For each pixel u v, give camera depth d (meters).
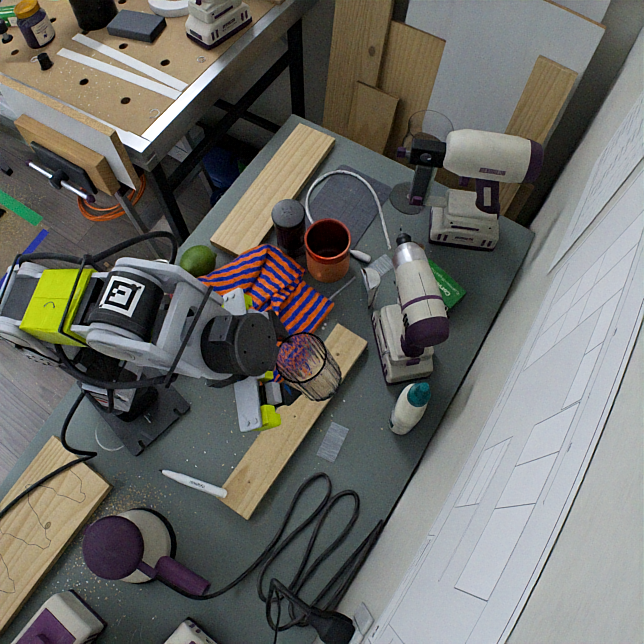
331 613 0.517
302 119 1.124
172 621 0.754
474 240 0.964
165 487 0.833
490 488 0.347
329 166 1.074
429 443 0.887
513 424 0.387
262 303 0.922
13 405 1.653
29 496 0.806
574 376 0.302
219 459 0.851
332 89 1.343
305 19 1.345
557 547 0.199
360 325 0.939
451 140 0.776
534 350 0.458
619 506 0.169
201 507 0.822
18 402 1.657
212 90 1.035
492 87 1.095
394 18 1.192
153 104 0.990
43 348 0.530
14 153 2.066
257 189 1.030
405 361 0.834
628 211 0.370
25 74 1.041
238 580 0.765
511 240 1.006
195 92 1.000
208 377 0.478
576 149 1.103
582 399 0.266
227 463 0.849
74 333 0.455
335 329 0.916
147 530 0.756
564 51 0.938
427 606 0.321
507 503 0.292
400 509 0.754
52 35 1.069
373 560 0.707
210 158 1.935
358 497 0.822
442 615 0.282
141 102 0.993
